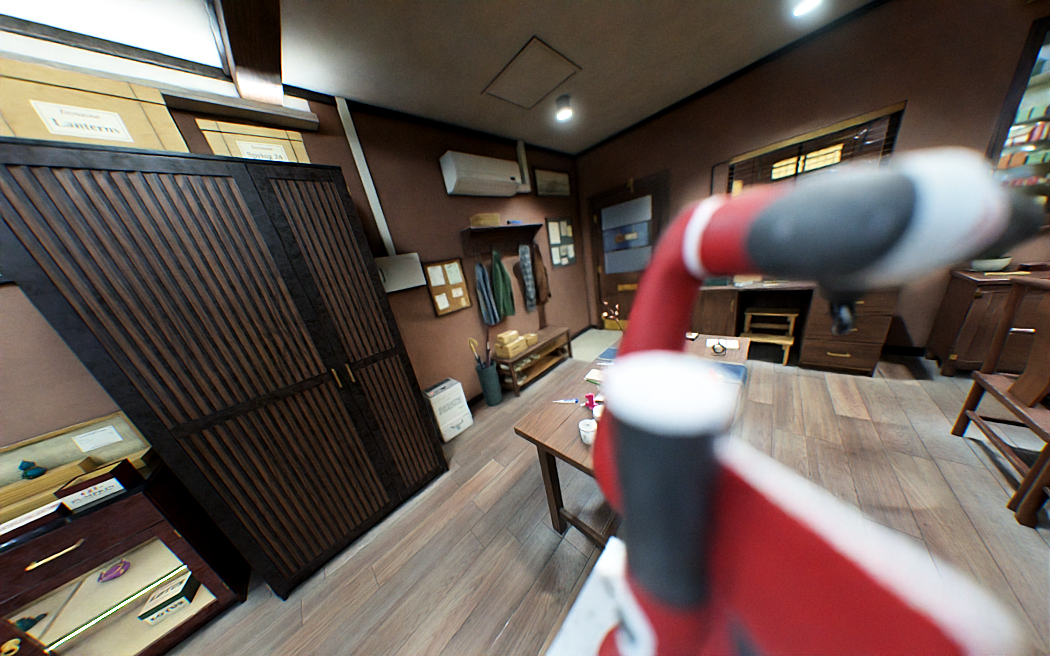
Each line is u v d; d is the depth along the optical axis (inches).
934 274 75.41
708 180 103.55
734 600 7.37
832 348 80.38
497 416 94.90
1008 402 43.75
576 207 145.81
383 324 56.53
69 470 41.95
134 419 34.80
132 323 34.01
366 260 52.86
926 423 59.44
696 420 5.80
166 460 37.07
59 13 37.47
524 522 55.11
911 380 73.08
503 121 90.11
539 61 65.04
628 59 71.13
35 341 40.67
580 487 60.56
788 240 8.99
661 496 6.94
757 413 72.21
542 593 43.03
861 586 4.40
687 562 7.54
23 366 40.20
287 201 43.72
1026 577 34.86
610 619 18.70
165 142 37.03
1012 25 57.79
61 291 30.48
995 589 34.37
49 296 29.85
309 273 46.52
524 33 56.28
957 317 68.97
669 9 57.50
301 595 49.74
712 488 6.69
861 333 75.13
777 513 5.53
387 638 41.30
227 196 38.92
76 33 40.04
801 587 5.37
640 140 115.08
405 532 58.09
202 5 39.89
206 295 38.41
